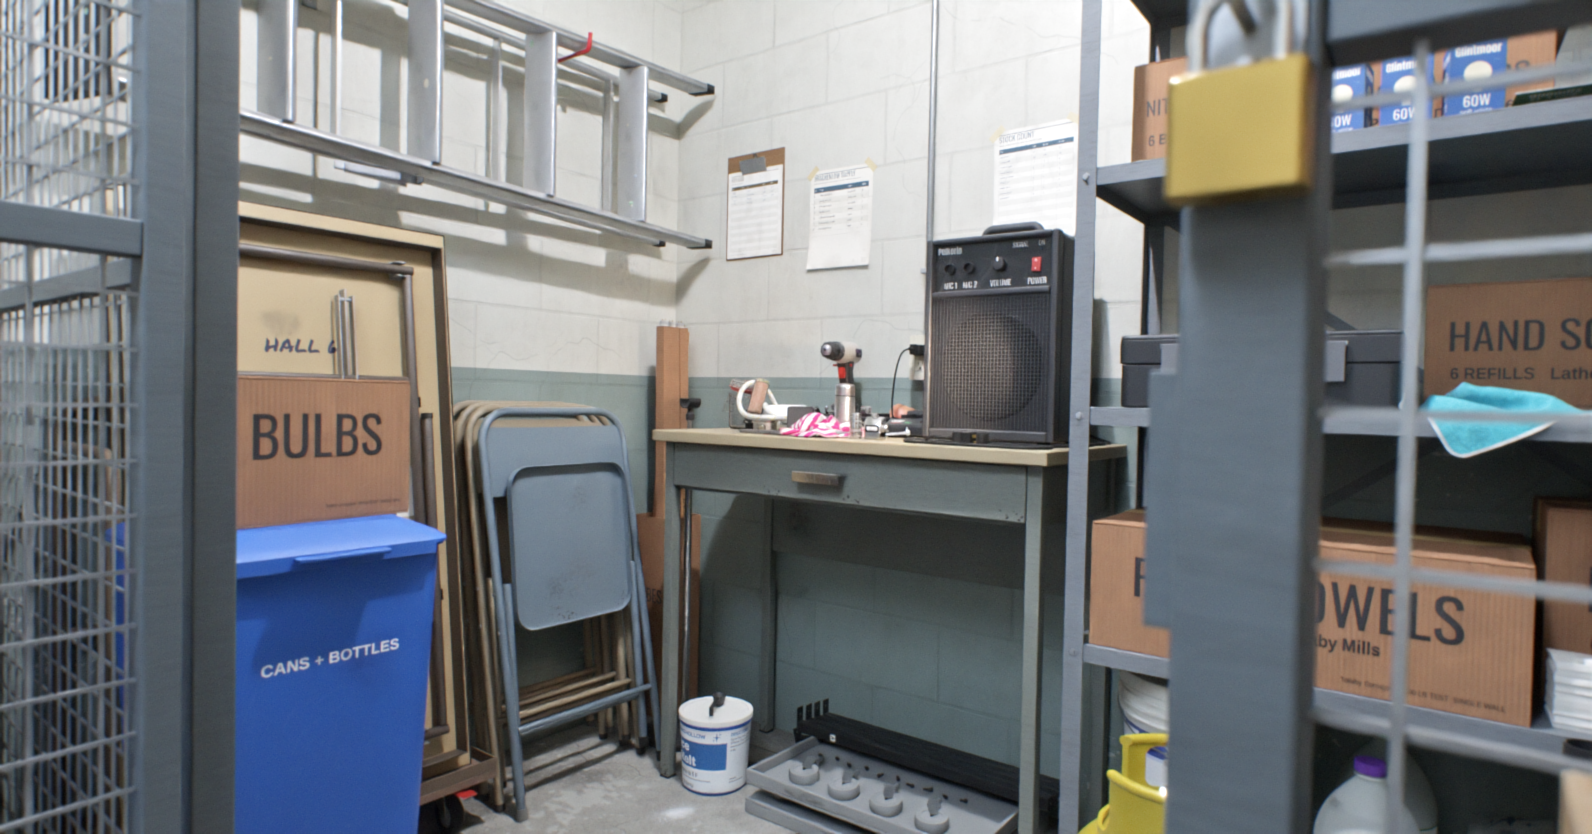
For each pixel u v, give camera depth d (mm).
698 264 2792
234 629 884
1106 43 1999
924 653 2294
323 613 1155
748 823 2017
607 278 2626
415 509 1906
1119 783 1099
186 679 863
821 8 2492
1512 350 1417
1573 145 1372
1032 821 1641
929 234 2253
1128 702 1626
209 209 856
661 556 2641
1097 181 1566
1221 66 283
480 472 2137
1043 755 2096
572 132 2508
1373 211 1688
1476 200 1592
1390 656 1308
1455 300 1463
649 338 2769
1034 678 1637
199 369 853
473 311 2274
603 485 2339
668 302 2830
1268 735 278
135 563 791
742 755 2181
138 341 785
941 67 2258
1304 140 252
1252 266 280
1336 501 1723
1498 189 1567
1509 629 1223
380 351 1901
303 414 1190
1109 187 1695
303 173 1932
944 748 2156
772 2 2602
